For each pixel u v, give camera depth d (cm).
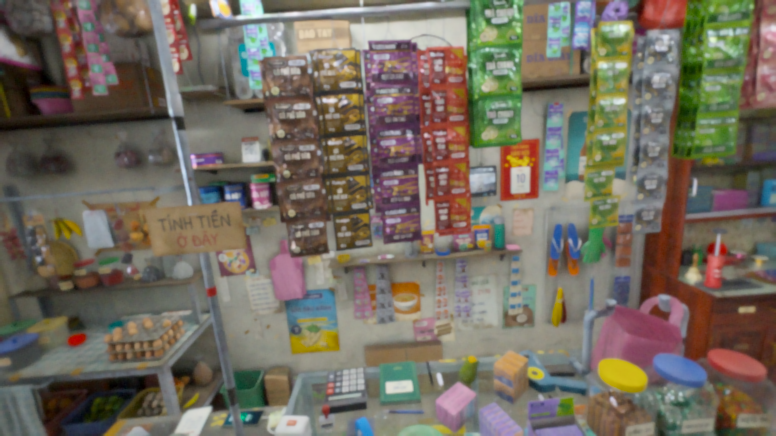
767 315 180.0
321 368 234.9
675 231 198.0
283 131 70.6
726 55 69.0
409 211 75.7
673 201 197.7
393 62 68.9
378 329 230.0
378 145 71.2
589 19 151.5
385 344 232.5
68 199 205.8
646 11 151.3
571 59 175.3
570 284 227.4
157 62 191.5
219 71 193.5
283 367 232.5
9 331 186.8
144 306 221.6
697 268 211.5
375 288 223.5
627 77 73.3
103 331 205.4
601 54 70.1
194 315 203.0
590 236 210.8
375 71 68.8
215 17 152.0
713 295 177.9
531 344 235.9
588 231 220.0
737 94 71.1
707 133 72.6
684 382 86.9
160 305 221.7
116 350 169.1
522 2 66.3
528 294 227.7
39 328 187.6
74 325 211.4
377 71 68.8
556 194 214.3
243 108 193.7
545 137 206.7
